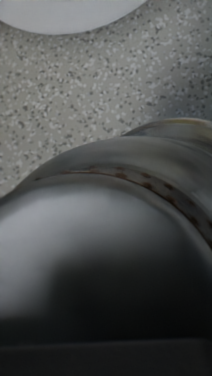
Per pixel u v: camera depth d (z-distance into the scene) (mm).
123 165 190
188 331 151
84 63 542
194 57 519
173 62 522
